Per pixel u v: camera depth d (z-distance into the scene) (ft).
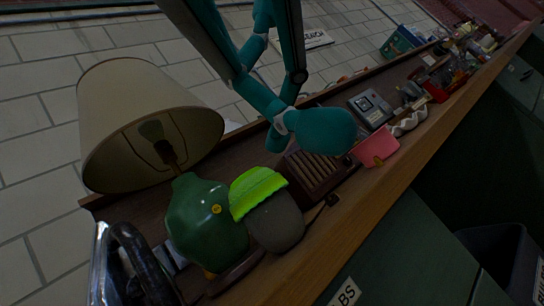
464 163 3.401
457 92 2.426
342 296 0.916
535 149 2.739
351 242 0.947
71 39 3.779
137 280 0.995
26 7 3.714
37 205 2.587
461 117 1.801
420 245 1.170
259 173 1.170
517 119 2.743
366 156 1.709
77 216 2.660
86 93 1.443
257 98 0.418
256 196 1.086
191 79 4.213
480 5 17.585
